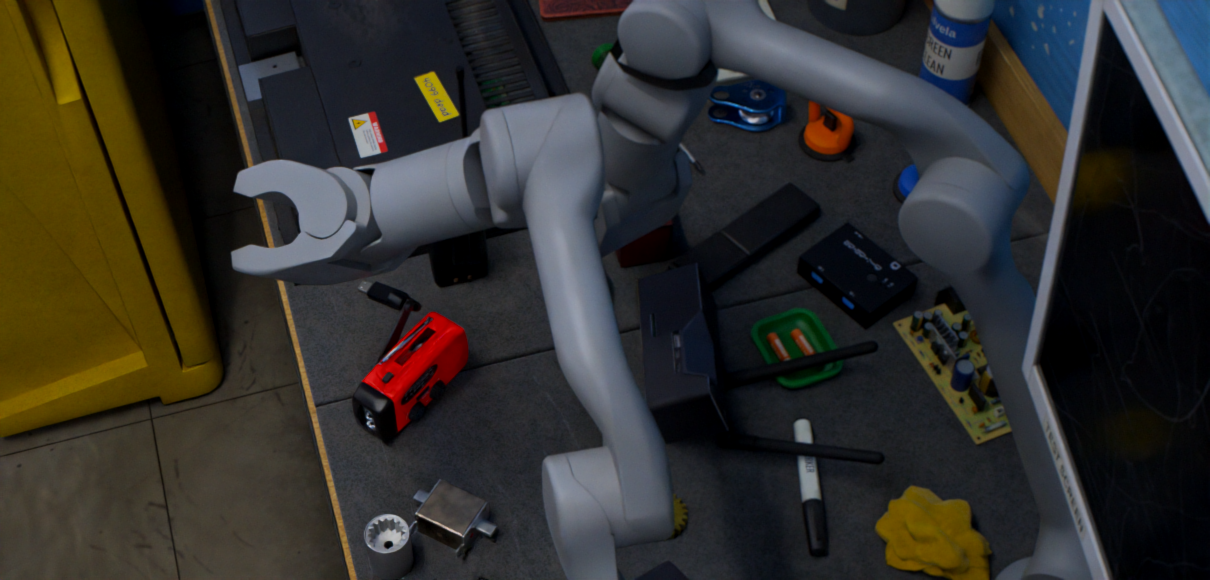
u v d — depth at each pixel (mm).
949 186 945
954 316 1393
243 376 2568
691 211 1529
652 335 1377
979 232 941
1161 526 683
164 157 2412
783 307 1447
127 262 2273
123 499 2505
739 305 1466
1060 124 1403
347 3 1699
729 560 1334
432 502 1403
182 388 2534
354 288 1582
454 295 1547
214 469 2491
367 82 1631
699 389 1322
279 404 2522
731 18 987
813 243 1474
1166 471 665
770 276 1468
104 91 2000
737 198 1523
